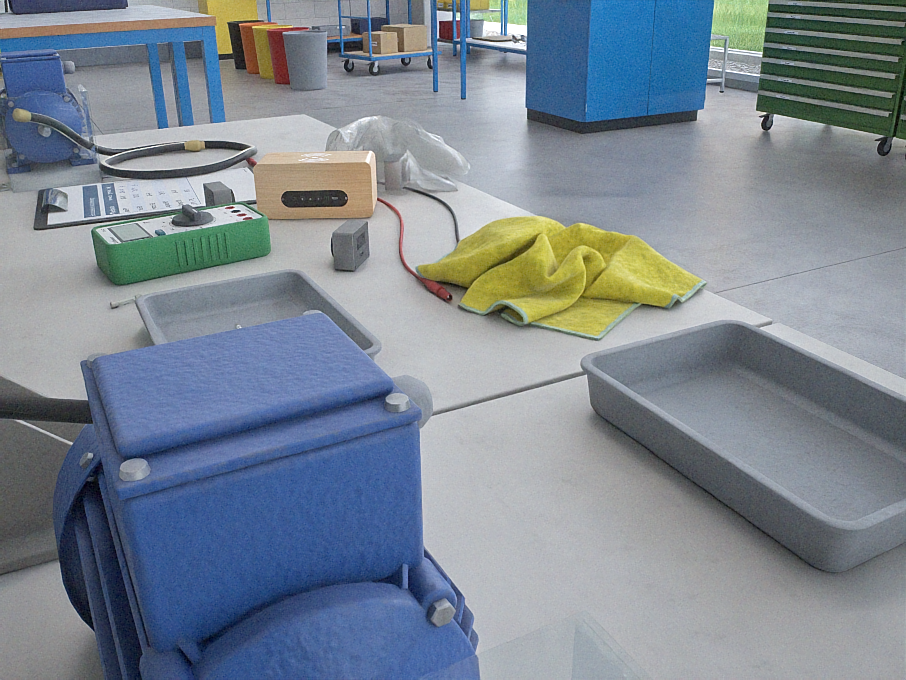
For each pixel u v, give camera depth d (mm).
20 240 1033
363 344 684
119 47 10032
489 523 500
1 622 427
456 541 485
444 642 276
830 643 407
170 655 247
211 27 3760
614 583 450
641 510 510
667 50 5533
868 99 4803
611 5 5210
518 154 4962
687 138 5349
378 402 263
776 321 2657
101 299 844
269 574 254
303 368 272
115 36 3591
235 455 236
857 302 2794
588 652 405
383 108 6578
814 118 5159
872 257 3210
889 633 412
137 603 270
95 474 374
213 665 242
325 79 7648
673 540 483
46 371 695
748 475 473
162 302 775
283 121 1771
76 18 3892
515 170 4588
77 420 305
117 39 3599
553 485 535
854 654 400
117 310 816
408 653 265
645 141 5272
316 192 1082
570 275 793
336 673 251
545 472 549
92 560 319
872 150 4989
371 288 860
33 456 467
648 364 642
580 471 550
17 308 826
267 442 242
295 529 253
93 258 963
